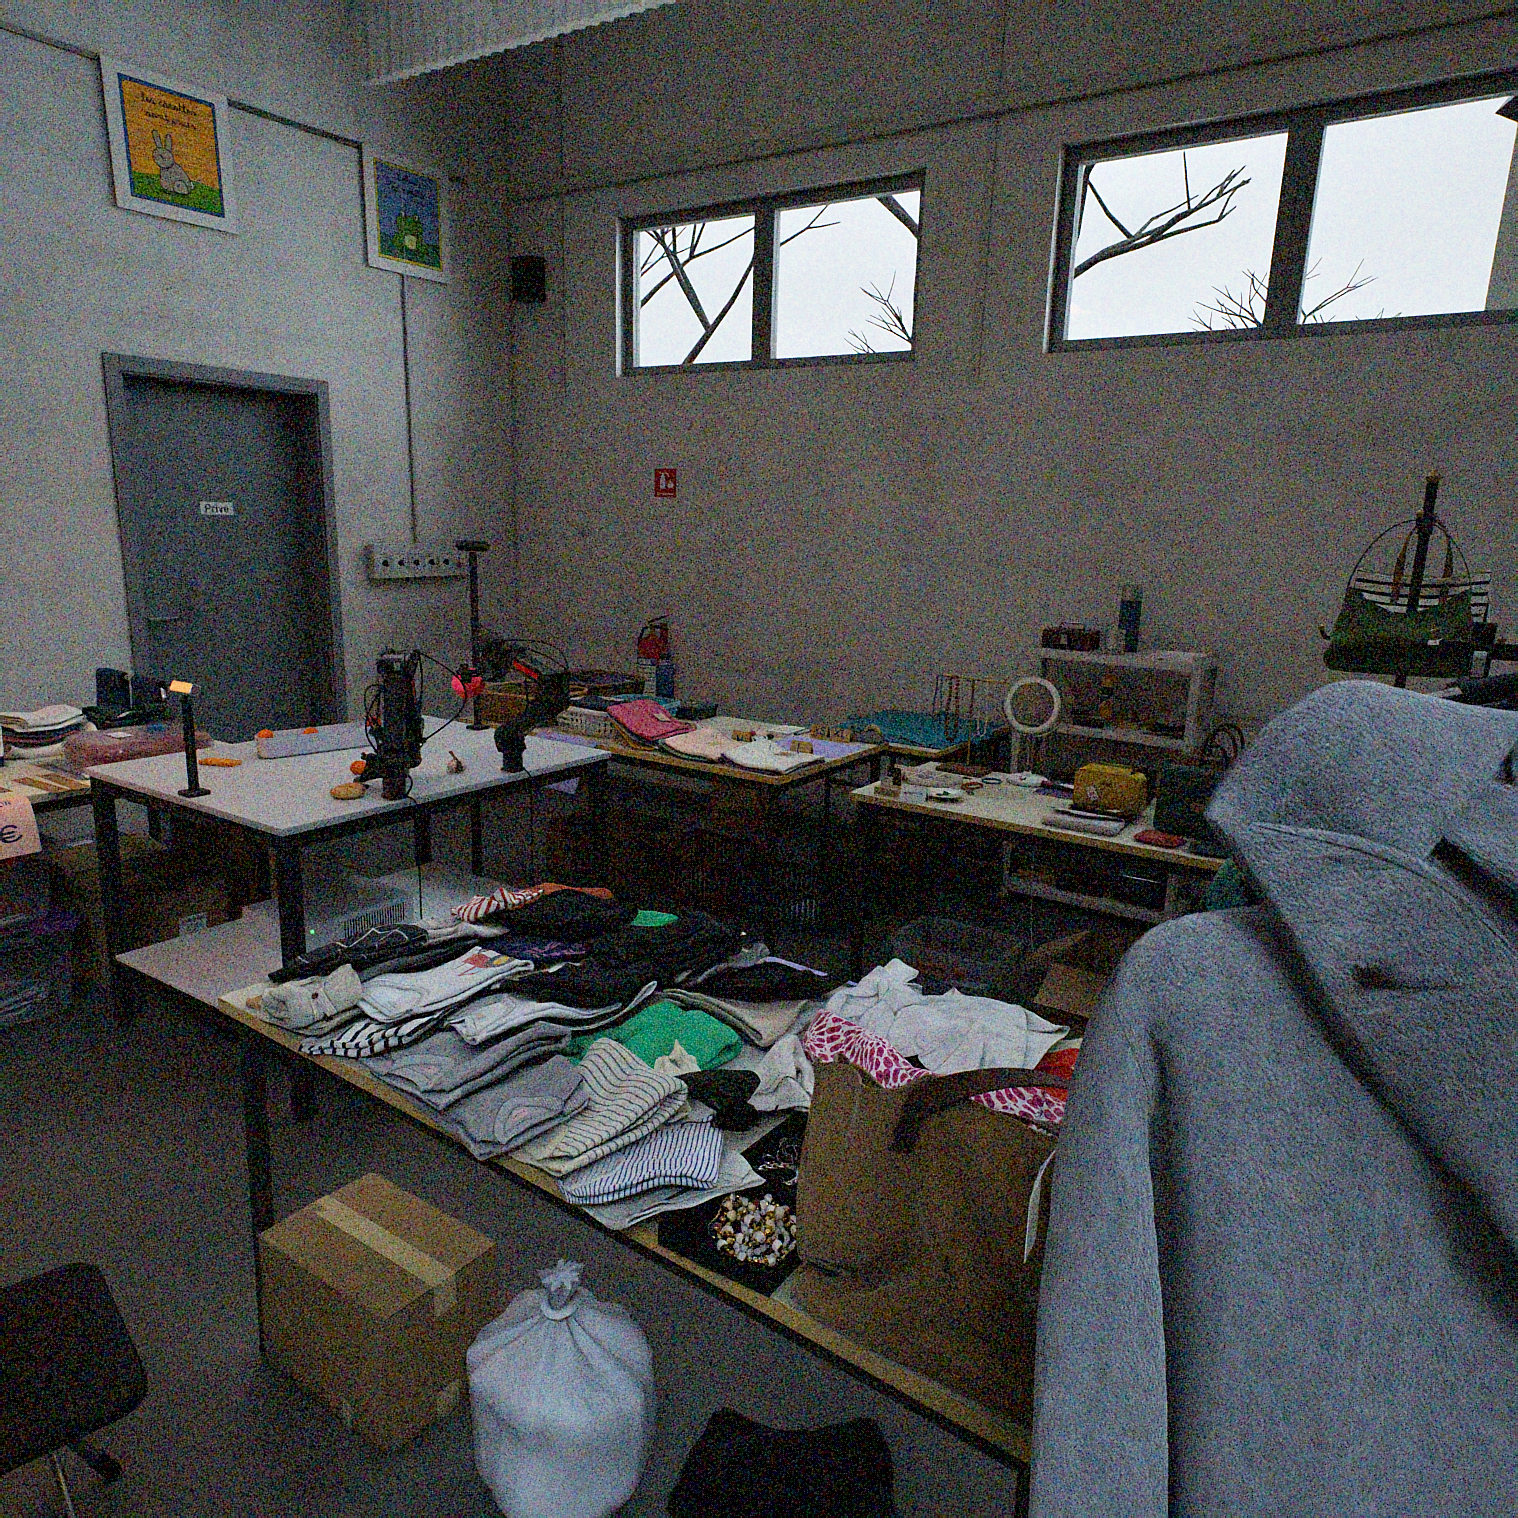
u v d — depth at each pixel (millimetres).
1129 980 562
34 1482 1904
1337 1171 519
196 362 4990
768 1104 1657
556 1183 1498
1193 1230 561
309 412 5515
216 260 5001
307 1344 2057
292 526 5643
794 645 5666
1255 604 4406
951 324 4923
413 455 5966
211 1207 2619
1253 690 4461
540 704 3225
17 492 4494
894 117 4879
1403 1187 513
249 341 5172
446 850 5288
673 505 5959
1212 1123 541
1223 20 4156
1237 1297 546
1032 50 4550
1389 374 4035
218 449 5281
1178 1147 563
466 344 6171
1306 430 4210
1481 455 3922
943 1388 1171
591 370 6128
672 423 5874
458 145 5950
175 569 5197
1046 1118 1522
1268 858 500
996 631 5035
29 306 4439
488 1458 1811
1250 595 4411
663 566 6066
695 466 5835
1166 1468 602
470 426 6273
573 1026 1885
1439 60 3821
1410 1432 539
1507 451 3880
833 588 5481
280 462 5542
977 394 4907
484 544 3873
